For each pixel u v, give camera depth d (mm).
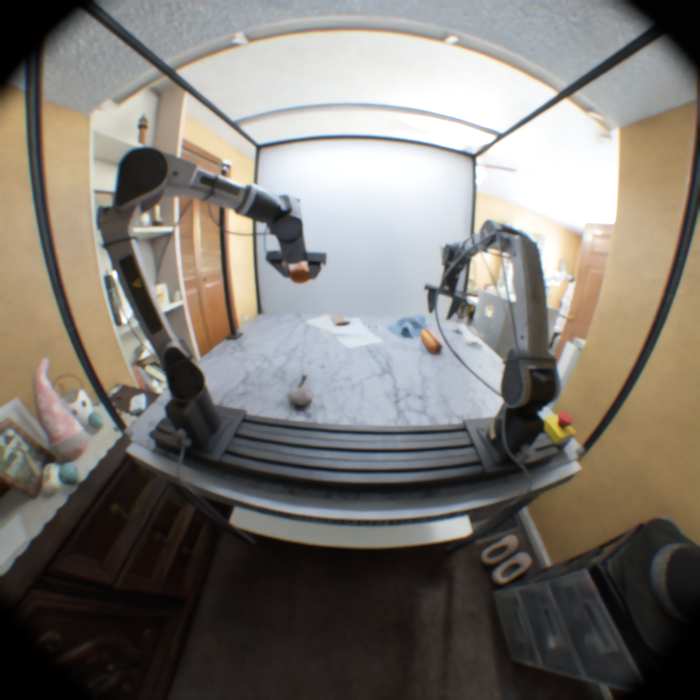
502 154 1263
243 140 1295
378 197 817
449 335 892
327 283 1014
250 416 362
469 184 746
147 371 889
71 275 304
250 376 550
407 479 265
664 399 208
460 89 610
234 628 285
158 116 448
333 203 834
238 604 388
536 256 241
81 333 385
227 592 422
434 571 601
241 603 396
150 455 259
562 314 1899
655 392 243
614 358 431
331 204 836
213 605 345
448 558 652
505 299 908
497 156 1338
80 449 239
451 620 361
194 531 547
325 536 647
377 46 384
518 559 501
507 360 269
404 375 593
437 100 783
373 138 658
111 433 354
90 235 343
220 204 230
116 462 291
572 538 388
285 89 705
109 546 171
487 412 443
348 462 293
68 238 252
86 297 393
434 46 334
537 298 240
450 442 325
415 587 538
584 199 1277
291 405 460
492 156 1376
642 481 212
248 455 283
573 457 271
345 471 284
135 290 156
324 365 627
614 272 399
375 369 617
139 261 150
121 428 259
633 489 233
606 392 458
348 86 734
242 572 535
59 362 285
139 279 156
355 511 253
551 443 283
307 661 227
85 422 312
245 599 419
